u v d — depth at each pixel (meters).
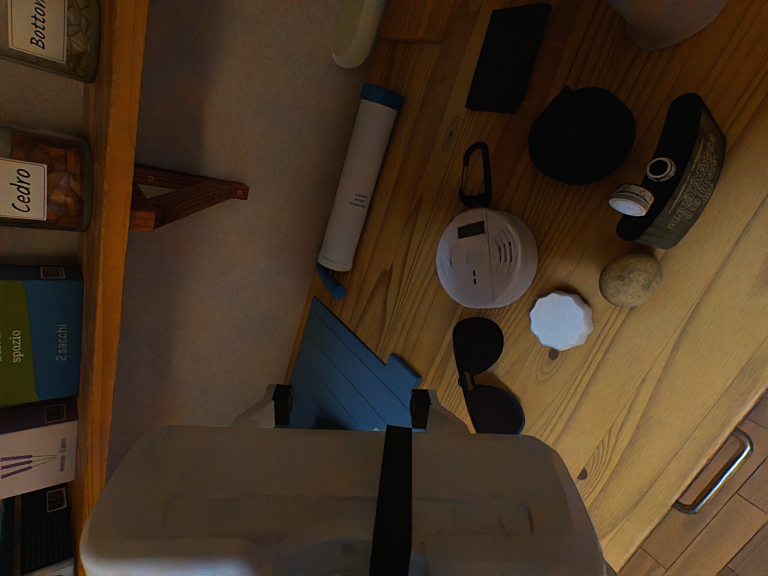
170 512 0.150
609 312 0.359
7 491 0.474
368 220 0.614
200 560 0.123
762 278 0.284
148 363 0.625
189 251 0.580
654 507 0.334
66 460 0.499
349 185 0.567
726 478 0.366
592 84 0.369
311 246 0.709
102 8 0.315
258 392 0.800
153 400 0.662
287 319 0.755
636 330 0.343
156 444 0.175
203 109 0.505
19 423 0.452
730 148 0.297
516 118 0.427
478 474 0.171
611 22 0.357
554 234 0.396
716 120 0.303
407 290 0.551
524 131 0.420
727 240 0.298
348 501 0.158
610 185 0.358
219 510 0.152
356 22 0.462
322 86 0.584
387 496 0.145
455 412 0.489
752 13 0.287
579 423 0.379
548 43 0.400
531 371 0.415
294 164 0.615
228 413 0.778
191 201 0.426
